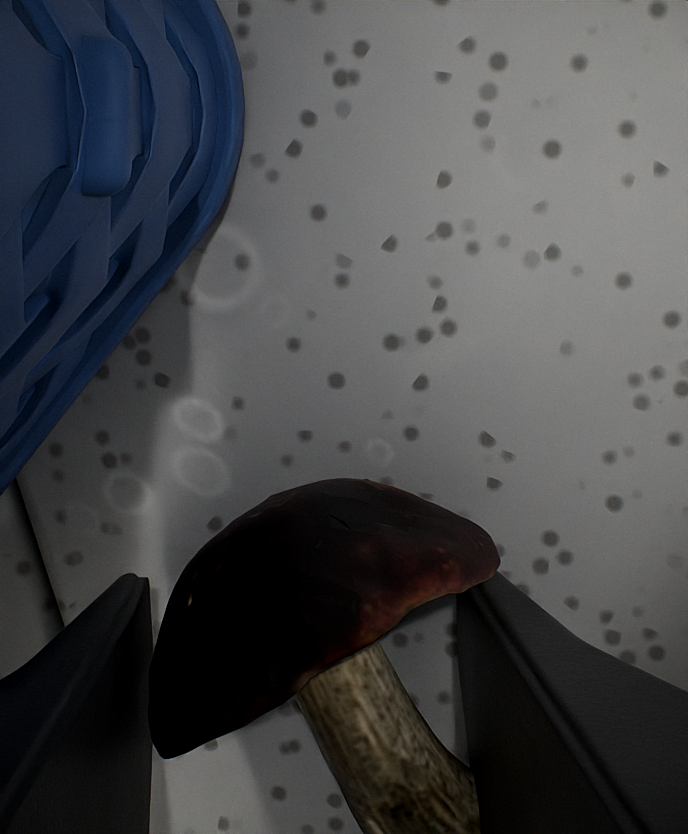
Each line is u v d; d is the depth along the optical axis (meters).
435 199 0.135
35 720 0.099
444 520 0.123
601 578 0.141
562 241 0.134
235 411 0.143
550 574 0.141
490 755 0.121
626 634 0.141
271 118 0.136
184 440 0.145
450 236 0.136
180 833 0.154
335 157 0.136
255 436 0.143
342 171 0.136
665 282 0.134
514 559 0.142
